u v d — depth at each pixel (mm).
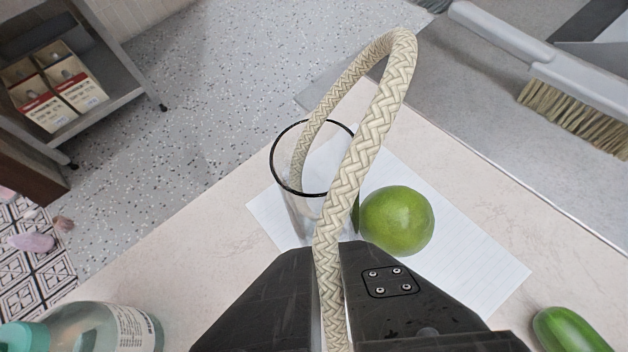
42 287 1316
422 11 1846
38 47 1544
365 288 104
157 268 358
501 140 385
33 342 206
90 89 1429
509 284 310
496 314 299
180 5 2094
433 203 357
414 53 126
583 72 343
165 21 2078
